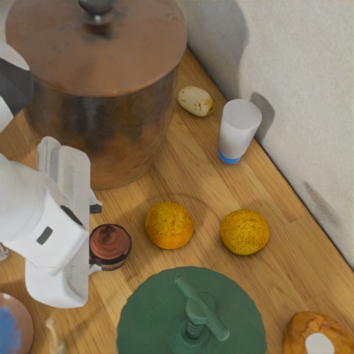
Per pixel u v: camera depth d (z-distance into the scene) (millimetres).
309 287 872
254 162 996
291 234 922
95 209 808
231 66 1027
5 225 610
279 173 989
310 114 865
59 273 677
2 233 619
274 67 907
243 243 872
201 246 894
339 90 786
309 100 855
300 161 934
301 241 916
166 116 848
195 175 969
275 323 835
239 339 700
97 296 833
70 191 743
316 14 775
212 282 739
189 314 620
